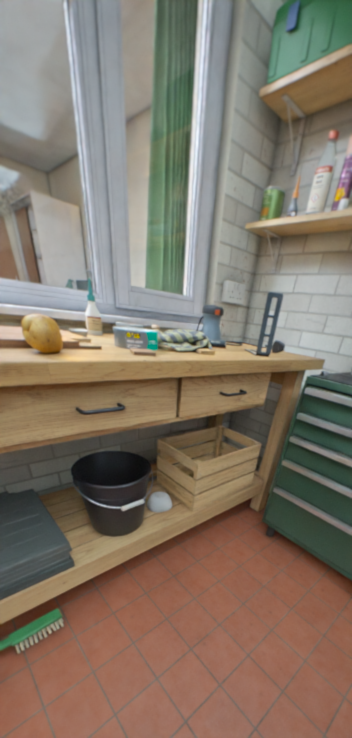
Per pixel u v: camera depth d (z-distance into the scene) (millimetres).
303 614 1125
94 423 687
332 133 993
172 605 1094
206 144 1068
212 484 1252
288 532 1362
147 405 767
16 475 1155
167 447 1235
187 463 1161
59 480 1298
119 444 1425
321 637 1049
